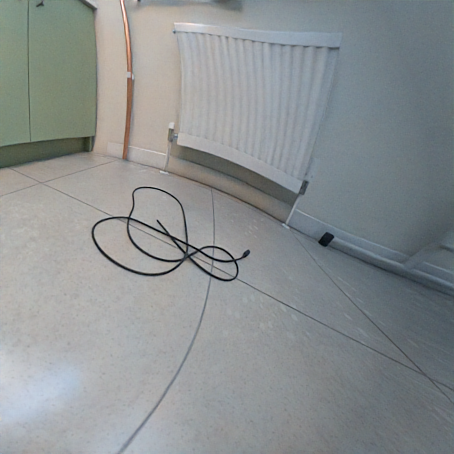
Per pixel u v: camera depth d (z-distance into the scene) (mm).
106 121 776
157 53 440
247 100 185
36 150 709
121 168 613
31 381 81
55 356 105
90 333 124
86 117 754
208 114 340
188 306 121
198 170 480
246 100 189
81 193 412
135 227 278
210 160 434
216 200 348
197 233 237
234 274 126
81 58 606
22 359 102
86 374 85
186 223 270
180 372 54
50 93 581
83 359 100
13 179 510
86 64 636
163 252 212
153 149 630
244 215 252
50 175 538
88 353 105
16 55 440
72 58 578
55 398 65
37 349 112
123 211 329
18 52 439
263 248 128
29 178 515
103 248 236
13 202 375
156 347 93
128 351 98
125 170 591
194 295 131
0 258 222
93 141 881
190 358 63
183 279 159
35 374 88
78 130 747
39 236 267
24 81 498
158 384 54
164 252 212
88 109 744
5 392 68
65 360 100
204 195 383
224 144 321
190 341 81
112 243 244
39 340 120
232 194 369
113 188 438
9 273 198
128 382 68
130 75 545
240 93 200
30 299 164
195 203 342
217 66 228
